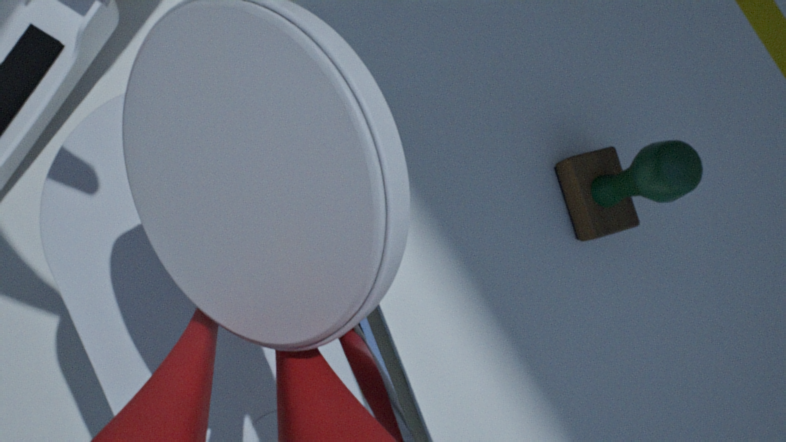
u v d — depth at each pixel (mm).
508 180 318
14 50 240
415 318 291
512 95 327
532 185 322
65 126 260
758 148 370
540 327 309
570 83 339
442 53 319
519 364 303
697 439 325
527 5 339
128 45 273
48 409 242
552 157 328
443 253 301
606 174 314
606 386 315
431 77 315
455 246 303
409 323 290
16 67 240
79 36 231
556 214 323
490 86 324
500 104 324
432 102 313
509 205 316
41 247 250
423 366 288
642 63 355
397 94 308
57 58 250
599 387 313
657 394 323
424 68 314
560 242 321
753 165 367
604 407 312
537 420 301
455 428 288
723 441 329
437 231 302
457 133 314
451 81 318
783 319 354
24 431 239
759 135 372
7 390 239
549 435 301
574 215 317
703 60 369
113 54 271
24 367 242
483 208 311
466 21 326
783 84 384
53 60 248
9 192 250
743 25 382
